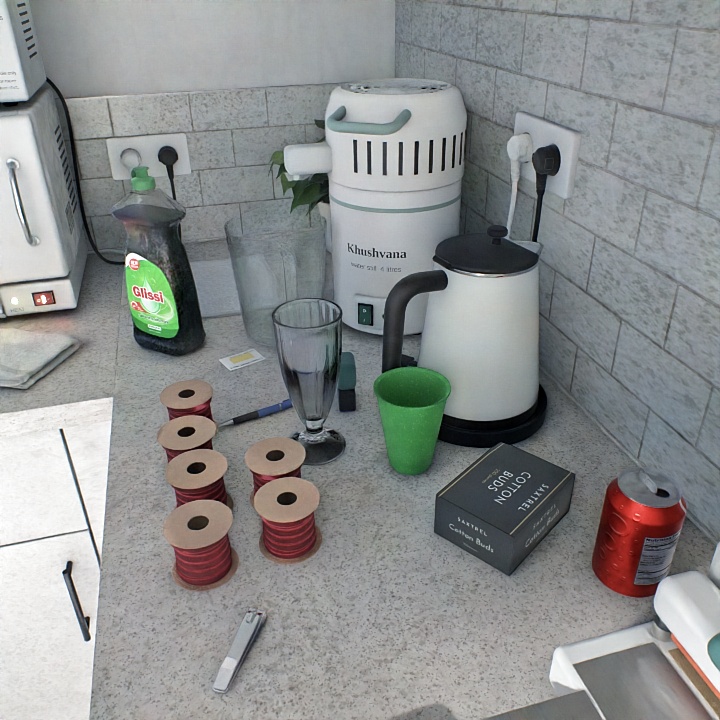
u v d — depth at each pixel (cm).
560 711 47.4
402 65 135.7
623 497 58.2
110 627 60.1
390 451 76.7
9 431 91.1
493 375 78.4
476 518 64.4
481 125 105.4
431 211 95.9
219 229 145.8
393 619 60.4
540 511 65.2
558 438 83.1
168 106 131.6
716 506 67.3
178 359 101.4
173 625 60.2
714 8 58.5
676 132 65.0
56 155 115.5
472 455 80.5
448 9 110.8
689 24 61.5
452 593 62.8
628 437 79.9
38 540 103.0
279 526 64.2
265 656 57.3
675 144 65.4
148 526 70.9
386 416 73.5
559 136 82.9
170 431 76.0
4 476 96.3
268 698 54.0
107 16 122.5
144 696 54.3
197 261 135.5
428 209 95.5
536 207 87.9
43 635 112.1
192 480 68.7
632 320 75.9
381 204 94.4
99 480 100.8
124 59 126.5
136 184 91.7
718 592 49.1
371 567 65.6
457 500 66.3
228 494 75.1
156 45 126.8
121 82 128.2
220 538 61.6
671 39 63.9
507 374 78.7
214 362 100.5
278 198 146.0
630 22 69.0
